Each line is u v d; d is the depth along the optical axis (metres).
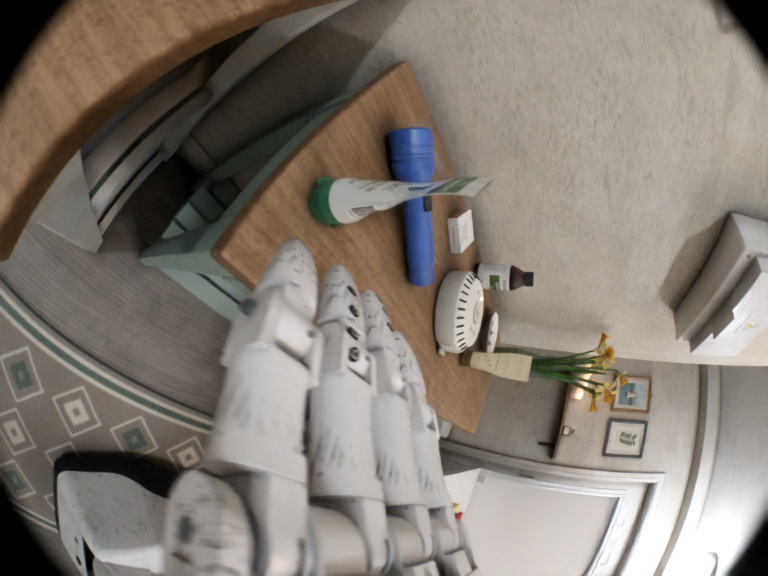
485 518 1.069
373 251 0.258
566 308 0.641
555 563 0.737
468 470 0.937
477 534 1.027
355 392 0.055
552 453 1.372
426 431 0.079
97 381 0.433
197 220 0.565
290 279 0.054
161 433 0.600
